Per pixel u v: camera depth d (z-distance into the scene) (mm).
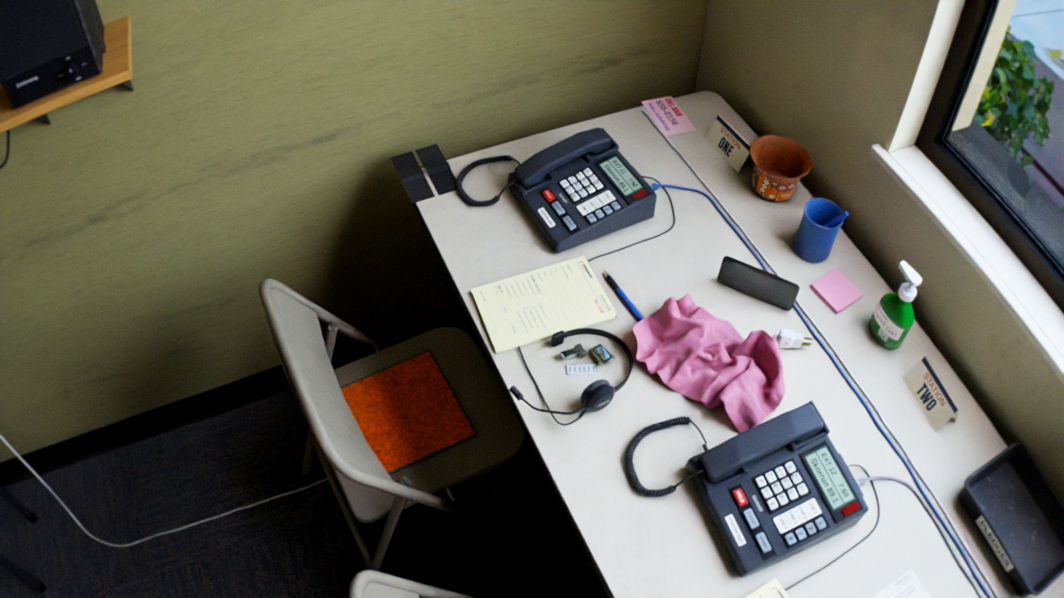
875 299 1395
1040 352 1075
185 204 1570
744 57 1681
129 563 1823
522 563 1852
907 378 1275
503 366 1322
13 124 1048
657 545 1121
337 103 1554
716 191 1571
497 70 1657
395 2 1431
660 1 1677
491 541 1889
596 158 1537
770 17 1533
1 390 1692
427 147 1661
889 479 1162
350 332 1682
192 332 1855
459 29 1538
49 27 976
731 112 1731
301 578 1823
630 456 1201
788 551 1061
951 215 1242
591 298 1396
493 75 1663
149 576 1805
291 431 2082
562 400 1280
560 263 1447
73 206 1437
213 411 2106
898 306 1259
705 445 1201
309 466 1938
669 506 1160
